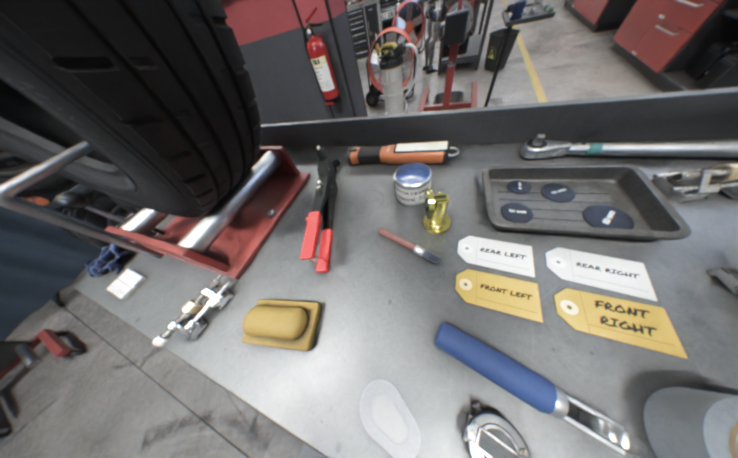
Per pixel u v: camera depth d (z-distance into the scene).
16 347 1.289
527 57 2.657
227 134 0.249
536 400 0.174
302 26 1.286
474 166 0.412
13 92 0.353
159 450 0.941
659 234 0.233
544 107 0.357
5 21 0.105
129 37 0.141
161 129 0.179
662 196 0.259
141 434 0.997
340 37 1.332
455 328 0.226
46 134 0.377
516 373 0.186
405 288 0.290
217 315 0.333
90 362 1.314
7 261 1.405
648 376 0.188
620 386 0.188
